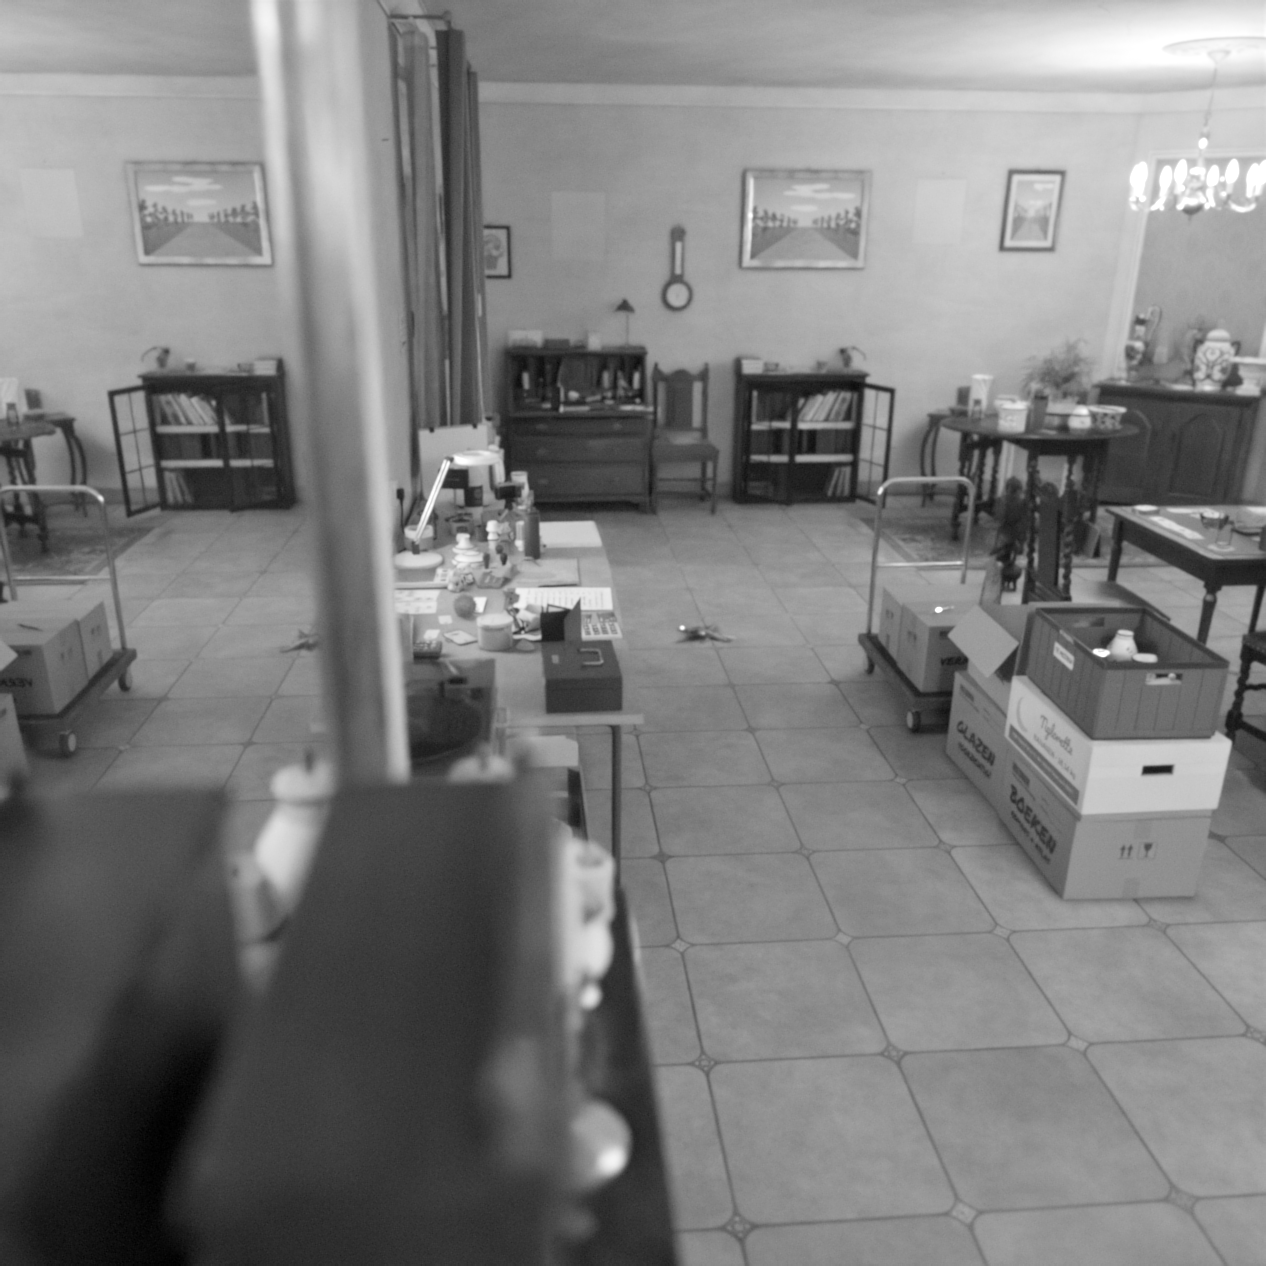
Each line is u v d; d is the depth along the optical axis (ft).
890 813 11.980
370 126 12.172
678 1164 7.442
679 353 25.016
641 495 24.507
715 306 24.715
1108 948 9.736
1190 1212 7.112
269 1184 1.172
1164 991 9.186
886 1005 8.994
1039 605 11.262
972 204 24.387
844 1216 7.057
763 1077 8.216
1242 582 13.160
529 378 24.846
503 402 25.086
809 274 24.635
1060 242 24.828
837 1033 8.675
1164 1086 8.159
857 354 25.346
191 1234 1.166
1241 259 23.633
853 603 18.796
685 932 9.913
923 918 10.144
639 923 10.037
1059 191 24.392
